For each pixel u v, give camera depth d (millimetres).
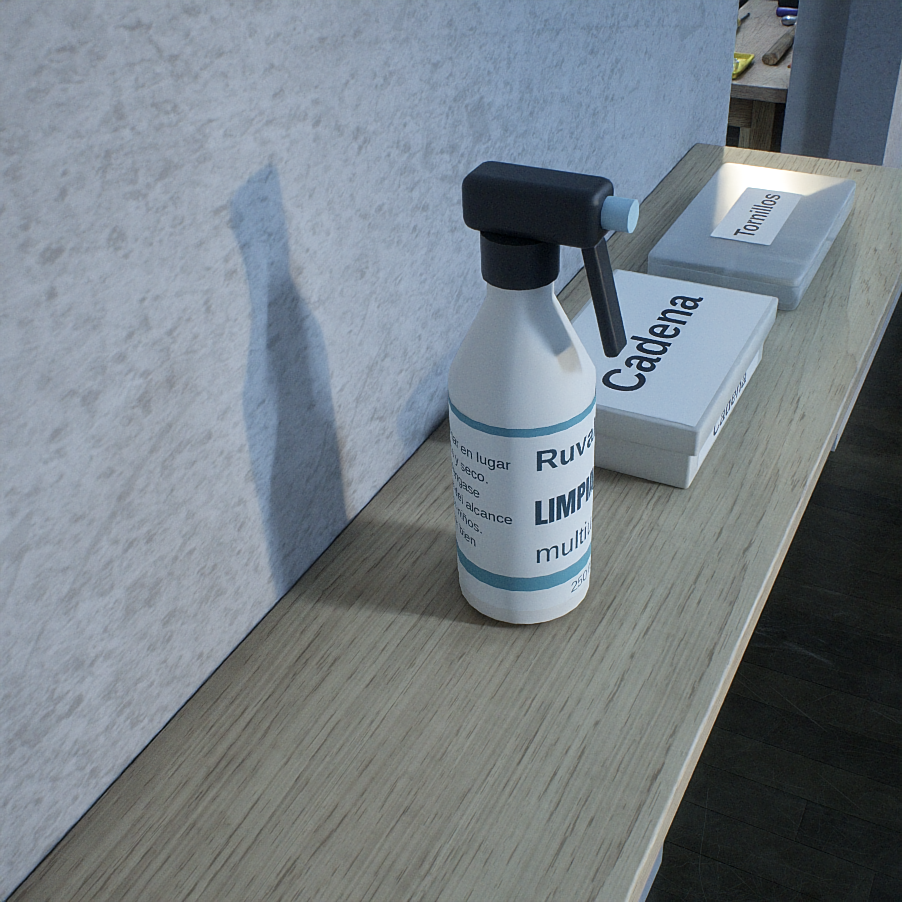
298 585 536
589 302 665
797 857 1694
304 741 460
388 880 406
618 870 405
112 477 407
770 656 2026
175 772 450
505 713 466
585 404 451
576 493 471
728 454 604
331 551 555
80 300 372
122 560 423
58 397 374
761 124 2288
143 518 428
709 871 1682
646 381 591
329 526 558
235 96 418
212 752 457
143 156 382
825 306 729
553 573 488
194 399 438
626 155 822
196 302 426
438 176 573
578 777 438
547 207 403
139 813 435
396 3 500
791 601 2137
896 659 2005
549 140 689
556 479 459
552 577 489
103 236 375
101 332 384
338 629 511
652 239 821
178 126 394
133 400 407
